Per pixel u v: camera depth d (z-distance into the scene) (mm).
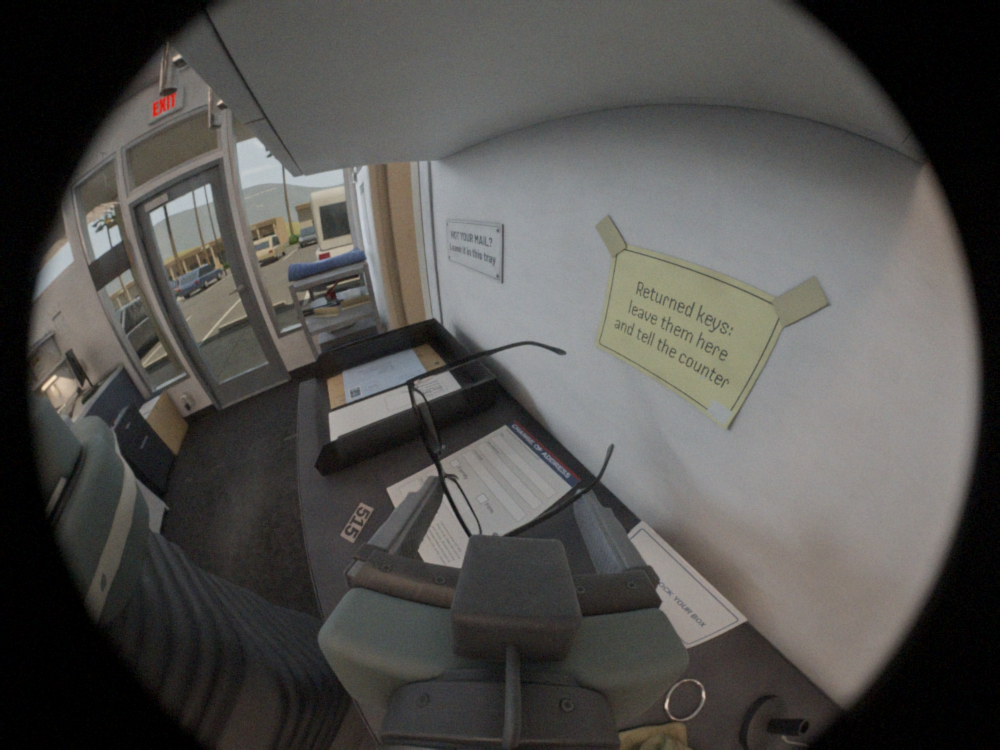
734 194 101
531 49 68
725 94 60
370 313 1519
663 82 74
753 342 127
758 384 131
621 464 281
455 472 330
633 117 125
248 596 296
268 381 1951
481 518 280
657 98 96
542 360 350
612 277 212
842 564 65
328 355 472
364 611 53
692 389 180
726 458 165
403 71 81
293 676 161
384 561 79
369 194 1041
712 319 149
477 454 355
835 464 83
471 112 163
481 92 123
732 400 151
